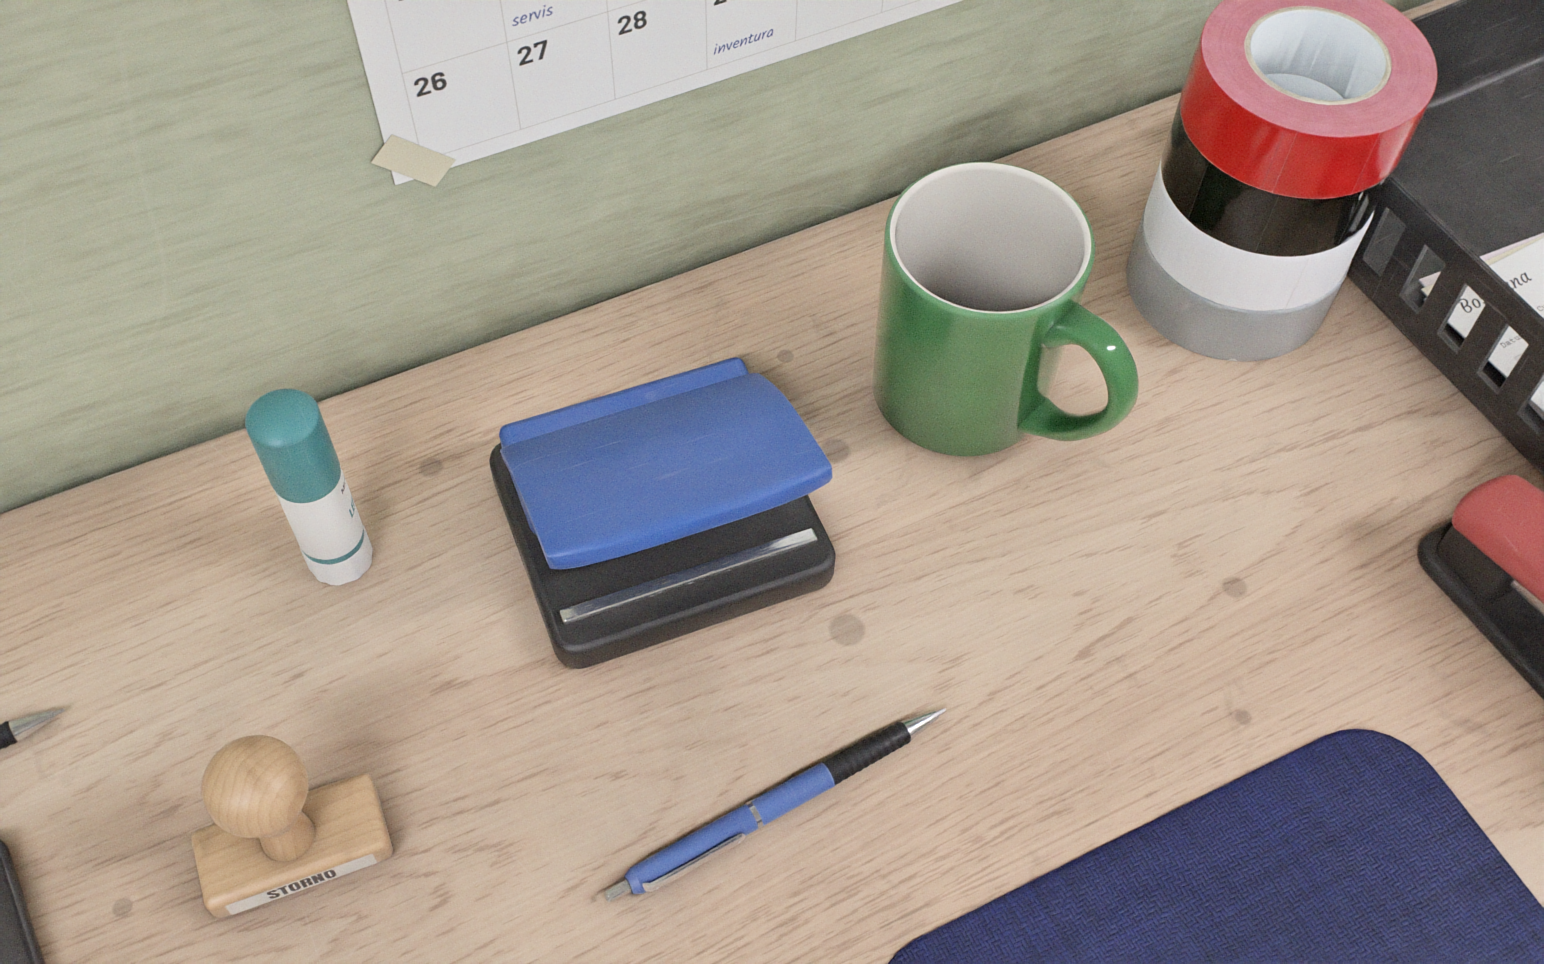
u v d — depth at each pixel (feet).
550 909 1.766
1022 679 1.938
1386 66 1.936
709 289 2.280
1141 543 2.052
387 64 1.785
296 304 2.013
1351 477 2.118
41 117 1.641
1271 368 2.219
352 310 2.067
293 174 1.849
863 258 2.320
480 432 2.128
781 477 1.808
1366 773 1.874
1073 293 1.880
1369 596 2.015
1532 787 1.875
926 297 1.871
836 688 1.925
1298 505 2.091
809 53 2.088
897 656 1.952
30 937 1.710
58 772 1.845
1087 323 1.892
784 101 2.137
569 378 2.183
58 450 2.022
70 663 1.923
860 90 2.192
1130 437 2.147
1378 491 2.106
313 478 1.796
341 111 1.810
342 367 2.144
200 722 1.884
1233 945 1.755
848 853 1.809
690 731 1.889
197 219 1.836
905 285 1.889
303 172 1.853
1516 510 1.914
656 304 2.262
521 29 1.834
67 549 2.013
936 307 1.869
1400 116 1.888
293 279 1.977
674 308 2.258
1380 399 2.192
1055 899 1.779
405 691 1.911
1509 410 2.119
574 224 2.133
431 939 1.745
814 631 1.969
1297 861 1.811
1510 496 1.931
